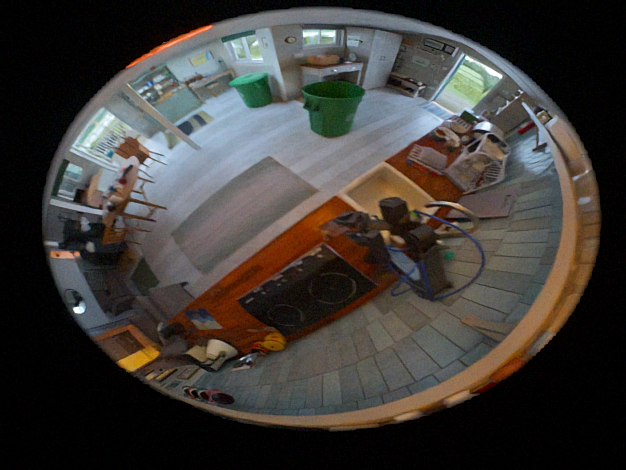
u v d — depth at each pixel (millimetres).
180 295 1258
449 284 345
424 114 2001
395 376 163
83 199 1030
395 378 154
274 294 663
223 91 2208
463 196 790
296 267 703
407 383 115
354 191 950
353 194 974
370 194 987
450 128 908
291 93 1862
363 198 983
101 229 1094
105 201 994
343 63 1191
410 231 353
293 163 1800
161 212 1717
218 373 399
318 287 669
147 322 873
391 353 274
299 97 2045
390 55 1041
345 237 770
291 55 951
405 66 1417
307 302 656
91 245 772
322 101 1150
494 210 486
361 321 555
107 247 1105
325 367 323
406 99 2080
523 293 143
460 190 811
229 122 1958
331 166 1791
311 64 1173
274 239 769
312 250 726
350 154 1819
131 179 1024
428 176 824
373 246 363
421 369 149
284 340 617
